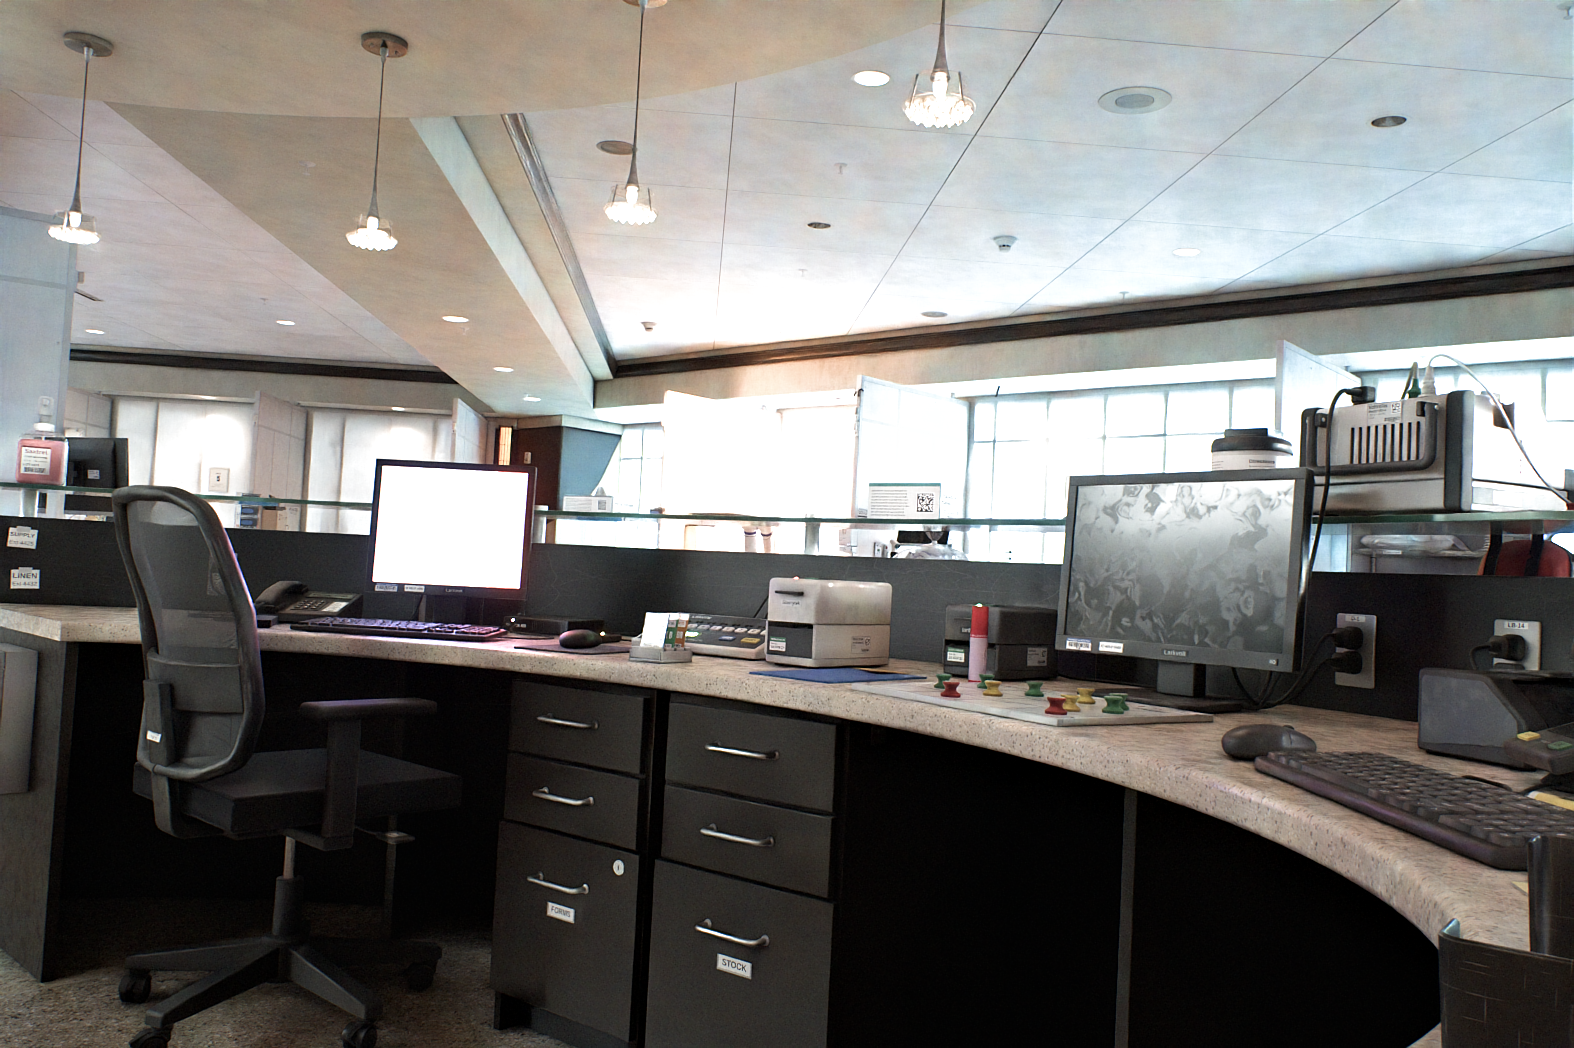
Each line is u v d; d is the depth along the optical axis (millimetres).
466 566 2912
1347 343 9305
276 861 3321
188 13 3345
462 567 2911
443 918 3224
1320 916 1725
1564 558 1919
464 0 3183
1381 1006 1773
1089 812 2414
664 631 2306
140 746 2477
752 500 13674
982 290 10234
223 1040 2356
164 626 2622
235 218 9169
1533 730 1362
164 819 2355
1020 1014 2501
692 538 12802
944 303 10781
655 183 7827
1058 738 1490
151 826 3286
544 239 8491
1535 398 9211
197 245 10055
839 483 13432
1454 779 1095
